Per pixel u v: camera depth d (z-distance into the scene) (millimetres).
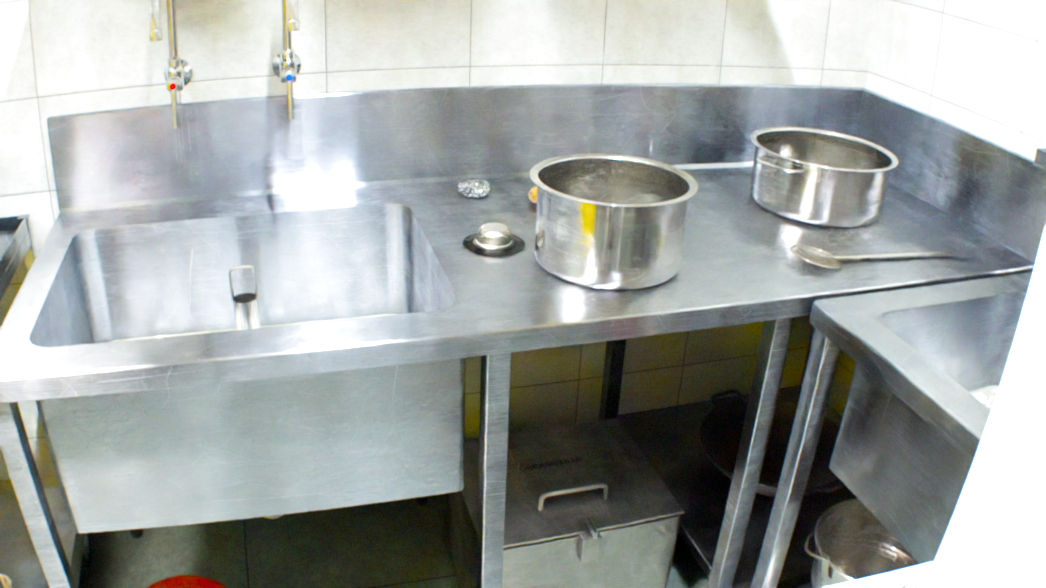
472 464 1833
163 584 1584
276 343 1165
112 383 1085
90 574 1826
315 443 1306
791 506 1508
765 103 1978
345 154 1743
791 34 1947
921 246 1602
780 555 1564
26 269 1592
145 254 1581
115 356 1107
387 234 1714
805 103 2010
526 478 1796
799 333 2352
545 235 1385
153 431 1216
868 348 1218
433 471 1394
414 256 1659
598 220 1307
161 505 1273
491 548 1430
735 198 1803
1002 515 81
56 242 1463
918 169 1878
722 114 1957
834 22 1966
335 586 1882
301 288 1708
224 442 1259
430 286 1525
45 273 1340
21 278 1658
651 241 1328
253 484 1306
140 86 1580
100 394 1087
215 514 1309
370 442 1335
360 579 1909
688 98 1915
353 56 1686
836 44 1994
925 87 1854
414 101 1738
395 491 1390
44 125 1547
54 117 1527
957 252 1584
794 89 1985
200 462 1262
